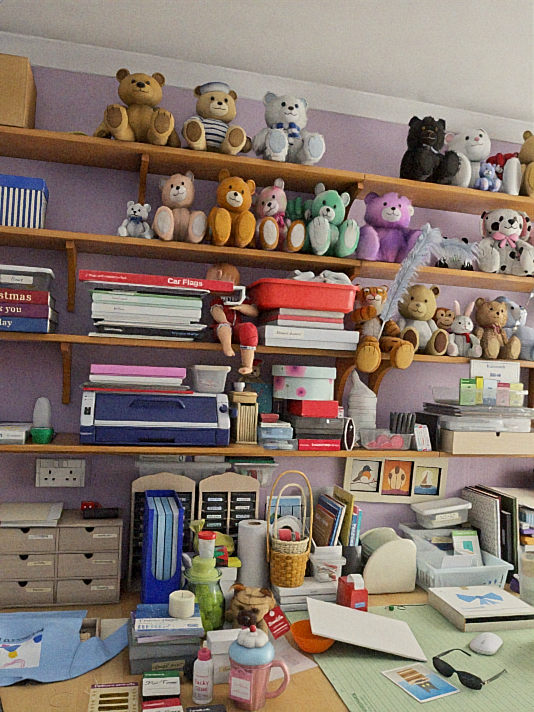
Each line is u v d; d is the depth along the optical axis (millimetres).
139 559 1807
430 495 2162
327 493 2067
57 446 1578
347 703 1235
